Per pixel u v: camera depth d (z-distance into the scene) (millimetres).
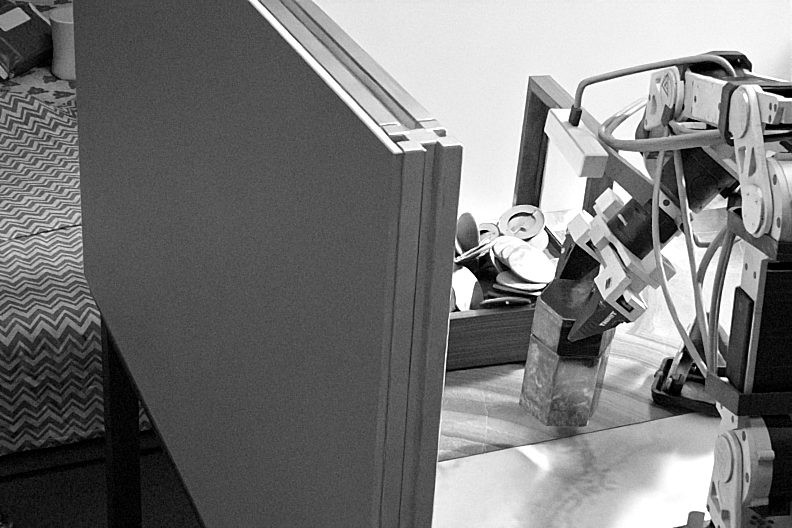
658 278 1530
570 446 1697
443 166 978
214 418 1454
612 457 1683
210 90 1317
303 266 1152
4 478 2427
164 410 1642
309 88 1087
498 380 1802
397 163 965
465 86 2044
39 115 2849
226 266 1345
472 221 1900
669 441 1716
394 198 975
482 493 1615
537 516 1586
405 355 1034
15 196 2621
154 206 1560
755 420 1369
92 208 1851
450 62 2019
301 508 1238
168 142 1473
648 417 1752
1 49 3060
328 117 1060
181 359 1542
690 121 1513
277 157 1174
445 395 1768
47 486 2453
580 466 1666
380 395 1042
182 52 1383
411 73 2005
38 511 2467
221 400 1421
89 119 1797
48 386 2339
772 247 1287
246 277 1293
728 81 1430
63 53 3069
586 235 1625
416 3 1962
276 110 1161
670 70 1508
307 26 1168
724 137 1360
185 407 1554
